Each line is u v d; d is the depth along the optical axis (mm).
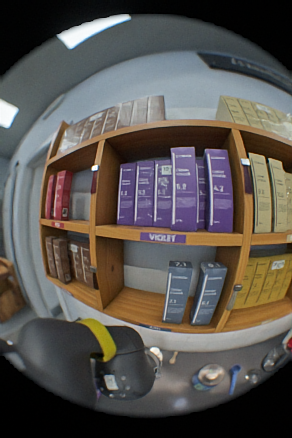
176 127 176
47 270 296
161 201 239
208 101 264
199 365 170
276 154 149
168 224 235
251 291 172
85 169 382
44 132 609
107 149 229
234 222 176
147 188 247
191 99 282
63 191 271
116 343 75
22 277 793
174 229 185
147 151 277
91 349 52
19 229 703
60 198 269
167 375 148
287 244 186
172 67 295
